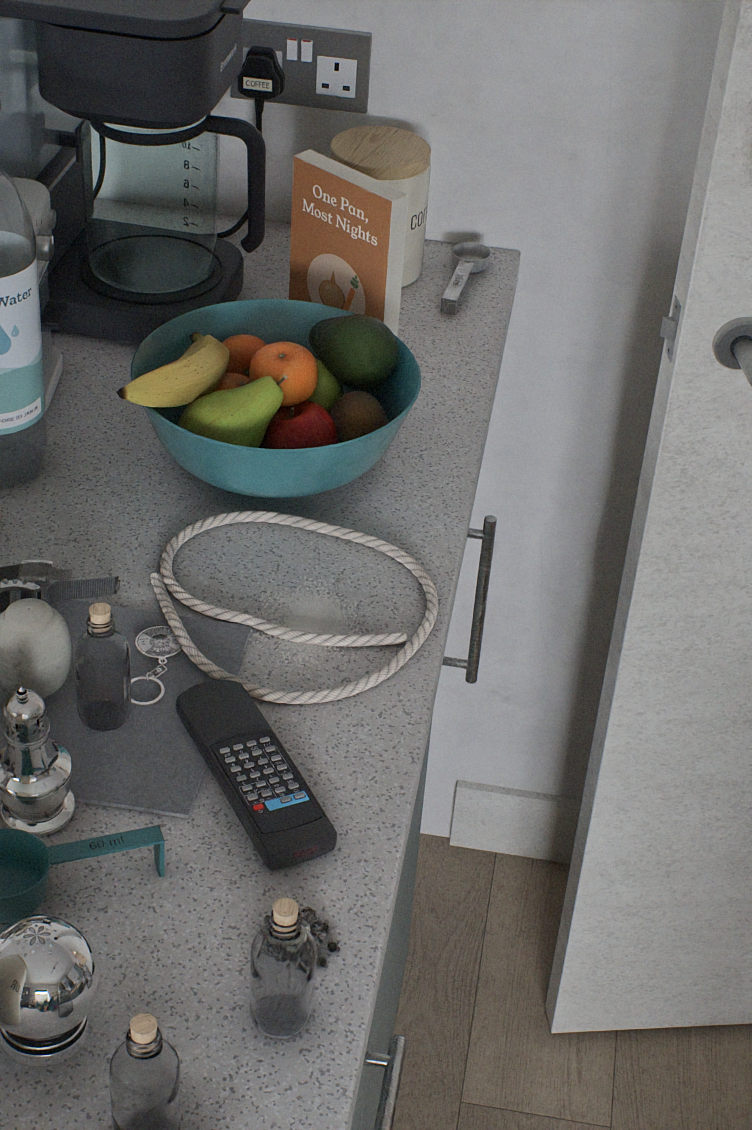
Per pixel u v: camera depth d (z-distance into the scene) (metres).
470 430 1.683
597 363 2.043
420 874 2.467
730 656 1.898
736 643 1.888
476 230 1.970
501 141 1.904
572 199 1.931
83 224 1.855
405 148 1.837
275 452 1.468
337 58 1.871
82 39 1.585
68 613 1.432
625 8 1.801
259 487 1.511
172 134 1.671
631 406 2.069
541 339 2.037
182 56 1.583
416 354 1.786
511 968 2.345
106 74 1.599
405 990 2.307
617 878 2.091
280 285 1.881
